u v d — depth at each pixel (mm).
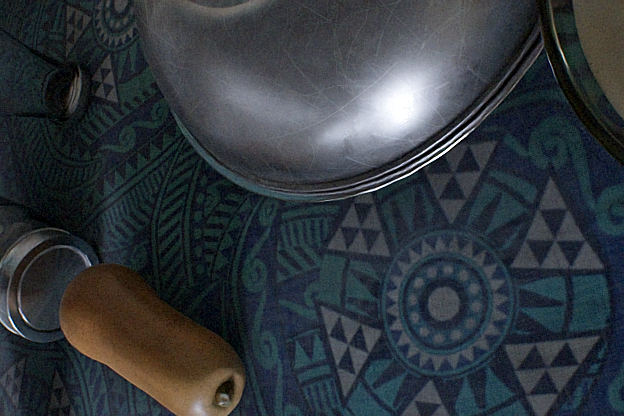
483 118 305
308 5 297
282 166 349
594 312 297
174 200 470
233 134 349
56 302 484
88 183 534
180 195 466
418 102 303
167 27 353
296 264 401
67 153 556
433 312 344
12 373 573
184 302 453
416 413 344
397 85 299
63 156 559
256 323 414
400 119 309
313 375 385
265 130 334
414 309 350
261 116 330
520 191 324
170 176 475
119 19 535
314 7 296
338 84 304
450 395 333
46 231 478
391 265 362
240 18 317
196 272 449
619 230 294
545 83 322
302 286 396
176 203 468
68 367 525
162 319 409
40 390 545
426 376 342
